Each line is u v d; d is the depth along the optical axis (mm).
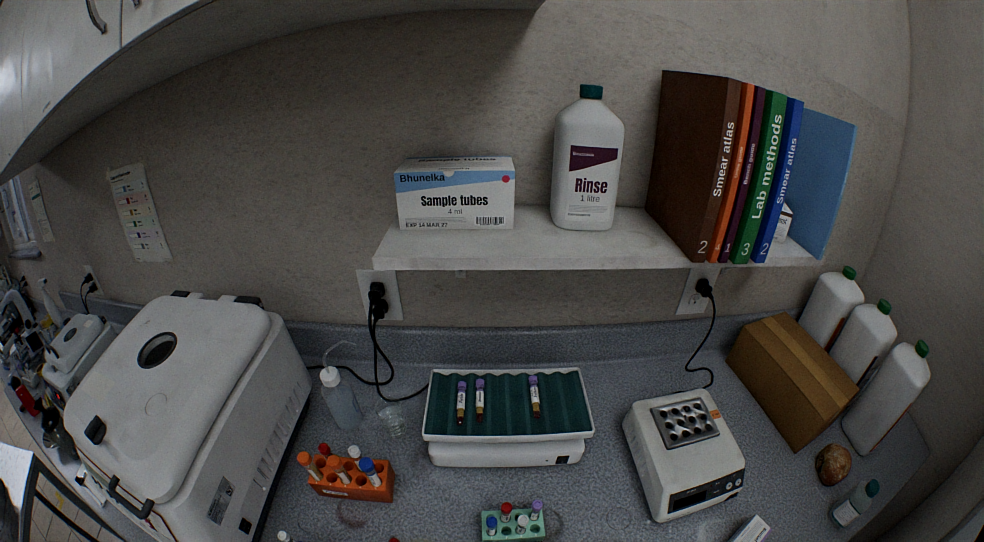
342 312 733
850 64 399
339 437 594
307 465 430
